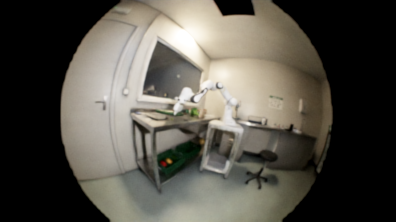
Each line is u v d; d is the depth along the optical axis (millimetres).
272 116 1533
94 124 429
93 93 380
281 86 1331
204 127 1259
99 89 439
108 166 528
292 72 1028
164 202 540
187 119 999
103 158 489
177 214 413
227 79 2129
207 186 900
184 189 810
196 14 709
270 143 1397
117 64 540
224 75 2165
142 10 314
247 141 1884
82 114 272
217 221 328
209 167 1172
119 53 501
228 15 599
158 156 1058
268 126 1286
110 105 592
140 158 1002
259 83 1676
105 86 498
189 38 1359
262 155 863
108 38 257
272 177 836
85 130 308
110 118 608
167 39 969
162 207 461
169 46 1081
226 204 566
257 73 1672
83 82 217
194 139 2150
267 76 1528
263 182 802
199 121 1072
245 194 671
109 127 608
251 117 1839
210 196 719
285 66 1138
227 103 1168
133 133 845
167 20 767
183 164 1108
